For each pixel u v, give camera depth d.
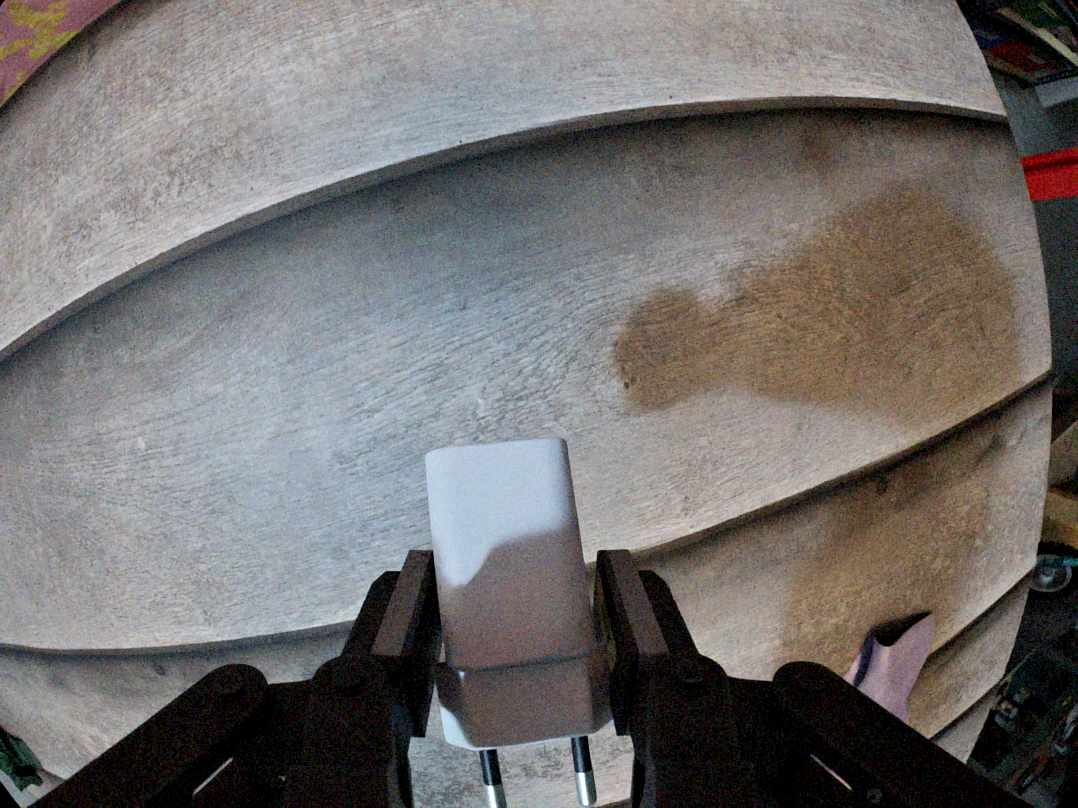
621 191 0.278
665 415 0.299
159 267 0.255
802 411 0.309
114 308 0.254
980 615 0.374
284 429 0.278
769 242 0.291
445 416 0.286
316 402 0.278
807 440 0.313
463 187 0.269
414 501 0.292
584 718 0.080
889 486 0.327
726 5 0.265
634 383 0.295
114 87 0.228
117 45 0.220
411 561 0.099
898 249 0.301
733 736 0.053
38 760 0.293
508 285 0.280
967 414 0.329
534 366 0.288
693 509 0.310
